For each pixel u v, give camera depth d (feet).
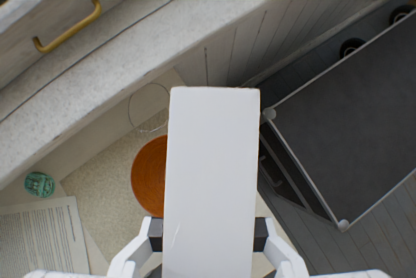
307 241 3.447
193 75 1.887
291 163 1.858
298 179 1.940
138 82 0.925
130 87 0.922
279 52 2.873
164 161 1.141
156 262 1.146
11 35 0.731
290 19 1.992
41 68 0.925
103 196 1.171
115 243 1.149
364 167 1.682
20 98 0.916
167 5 0.935
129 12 0.936
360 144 1.697
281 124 1.724
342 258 3.406
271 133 1.875
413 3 3.330
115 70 0.914
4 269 1.154
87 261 1.142
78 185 1.179
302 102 1.735
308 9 2.009
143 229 0.445
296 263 0.376
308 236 3.453
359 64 1.752
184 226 0.430
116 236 1.152
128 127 1.209
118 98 0.941
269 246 0.432
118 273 0.361
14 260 1.156
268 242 0.431
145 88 1.225
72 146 1.208
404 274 3.345
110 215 1.162
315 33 3.079
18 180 1.199
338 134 1.708
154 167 1.123
